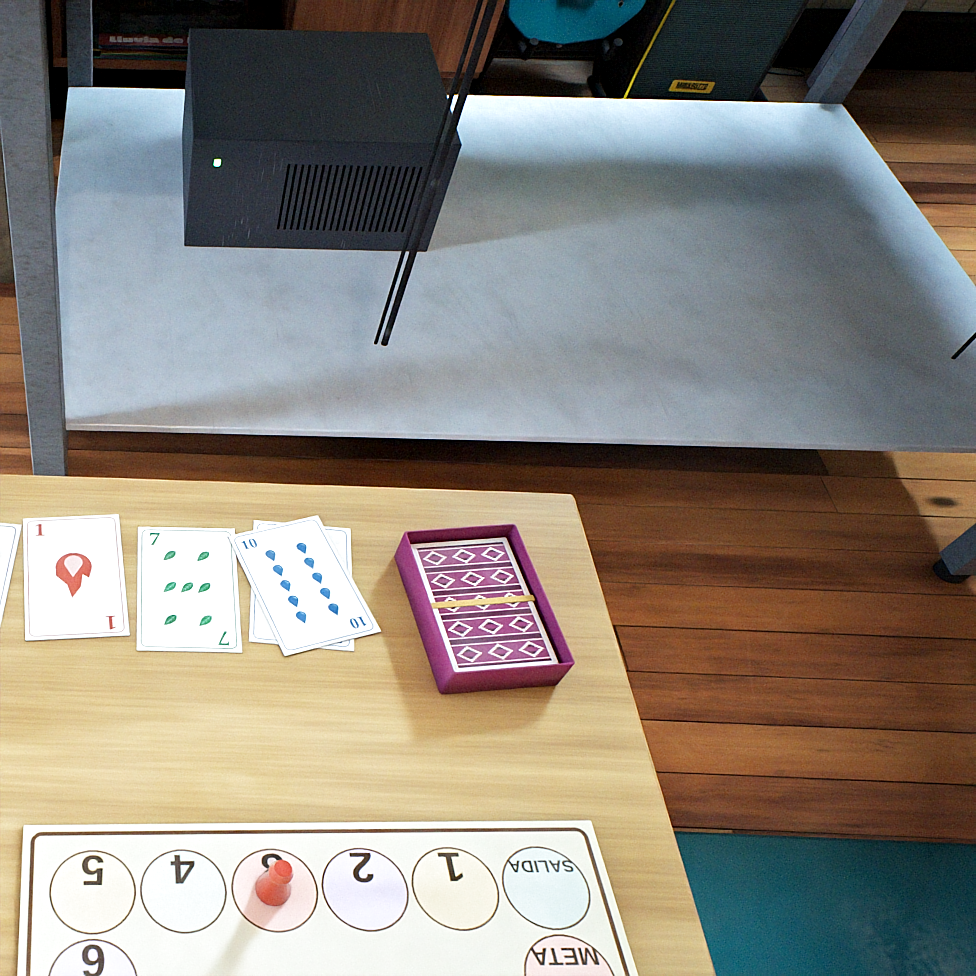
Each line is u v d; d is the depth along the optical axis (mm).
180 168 1536
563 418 1233
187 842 442
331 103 1332
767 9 1908
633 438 1216
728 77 2022
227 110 1320
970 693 1289
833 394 1262
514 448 1529
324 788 460
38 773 463
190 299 1357
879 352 1309
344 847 441
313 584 525
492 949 416
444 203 1489
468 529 522
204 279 1382
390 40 1431
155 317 1335
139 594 521
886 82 2164
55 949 415
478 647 487
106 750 470
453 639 490
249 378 1269
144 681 492
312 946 416
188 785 461
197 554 537
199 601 519
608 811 455
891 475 1504
